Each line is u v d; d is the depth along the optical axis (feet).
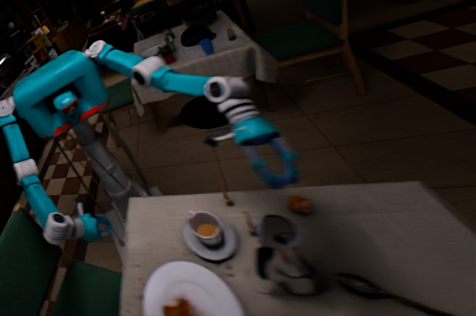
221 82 1.834
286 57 5.104
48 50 15.374
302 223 2.085
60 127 3.748
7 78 12.368
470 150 3.351
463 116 3.700
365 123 4.435
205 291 2.050
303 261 1.690
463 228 1.567
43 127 3.676
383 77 4.940
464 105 3.803
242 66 4.868
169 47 5.724
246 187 4.709
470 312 1.315
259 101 6.253
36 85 3.533
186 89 2.193
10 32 13.059
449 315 1.335
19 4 16.139
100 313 3.023
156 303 2.149
